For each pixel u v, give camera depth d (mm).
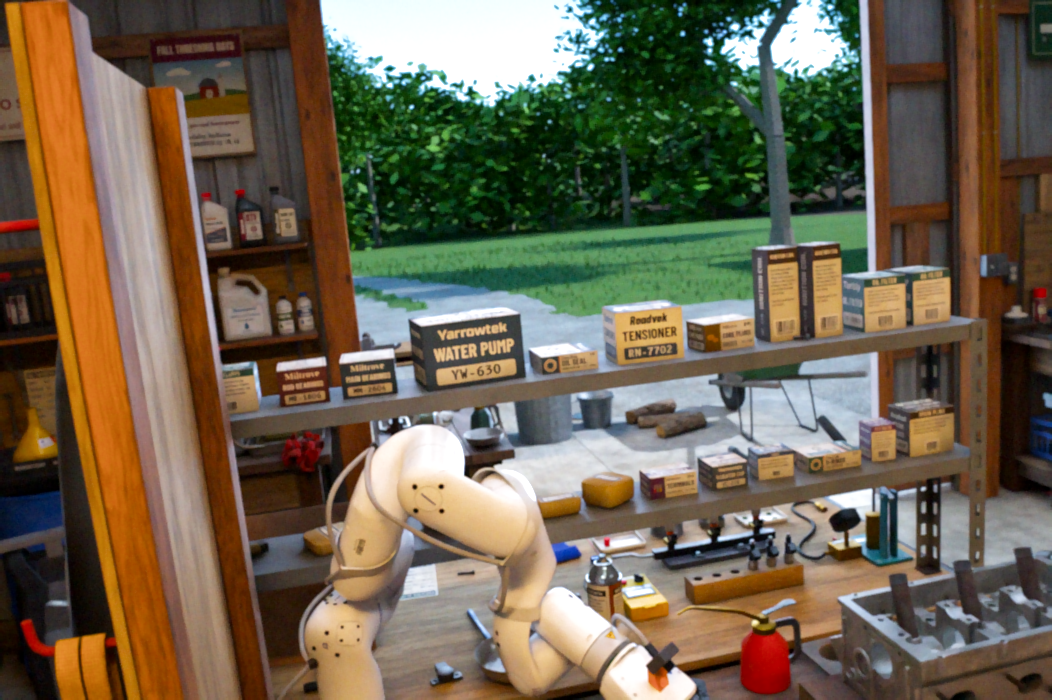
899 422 1728
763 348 1576
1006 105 4405
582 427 6650
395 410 1431
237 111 3612
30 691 3417
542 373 1518
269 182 3725
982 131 4195
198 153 3605
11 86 3421
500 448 3187
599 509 1588
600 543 2190
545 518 1568
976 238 4292
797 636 1571
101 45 3470
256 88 3656
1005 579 1337
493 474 1247
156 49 3510
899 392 4619
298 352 3802
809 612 1749
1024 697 1158
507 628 1245
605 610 1634
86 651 819
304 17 3486
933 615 1305
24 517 3187
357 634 1255
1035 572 1278
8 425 3600
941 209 4463
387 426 3641
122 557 785
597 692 1617
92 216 737
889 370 4541
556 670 1274
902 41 4321
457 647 1742
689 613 1795
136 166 1080
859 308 1646
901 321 1647
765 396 7076
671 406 6744
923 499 1868
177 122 1213
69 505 987
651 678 1171
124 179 1008
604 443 6180
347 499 3828
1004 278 4492
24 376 3581
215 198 3707
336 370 3729
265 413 1411
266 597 1697
